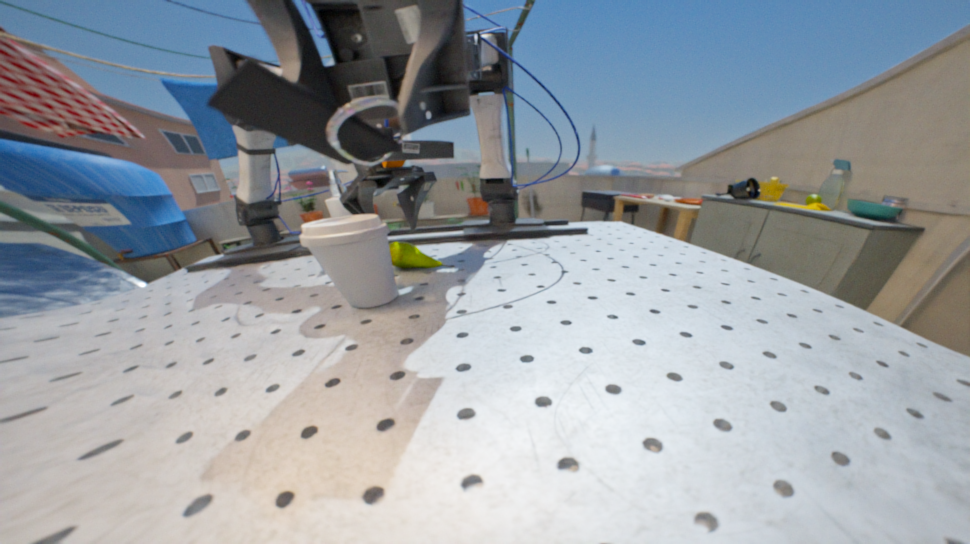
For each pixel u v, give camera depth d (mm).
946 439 124
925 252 704
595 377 203
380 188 355
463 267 442
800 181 1078
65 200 1171
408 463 136
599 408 175
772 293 342
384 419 165
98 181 1194
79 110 771
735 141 1295
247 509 98
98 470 110
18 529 94
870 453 124
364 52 133
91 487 103
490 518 111
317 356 223
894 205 698
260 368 204
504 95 414
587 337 253
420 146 288
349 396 182
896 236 667
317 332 260
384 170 312
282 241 562
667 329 264
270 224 537
